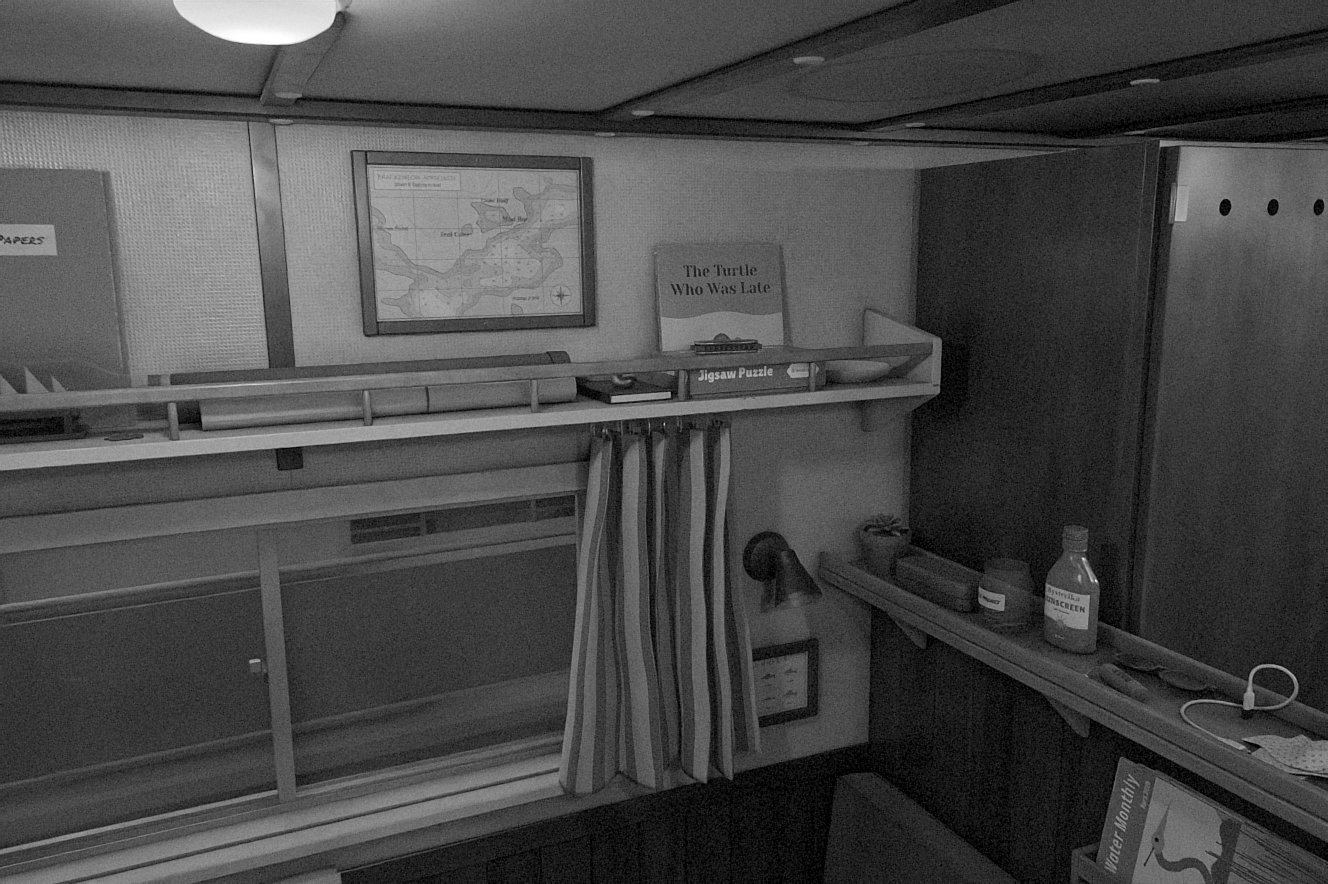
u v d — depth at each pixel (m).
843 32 0.872
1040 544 1.539
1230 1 0.823
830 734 1.838
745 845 1.802
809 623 1.779
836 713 1.836
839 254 1.680
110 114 1.224
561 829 1.640
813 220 1.650
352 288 1.379
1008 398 1.573
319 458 1.399
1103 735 1.364
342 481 1.416
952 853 1.590
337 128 1.339
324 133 1.334
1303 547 1.509
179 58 1.009
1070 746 1.419
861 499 1.781
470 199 1.418
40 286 1.216
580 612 1.501
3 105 1.152
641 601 1.493
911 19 0.806
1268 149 1.344
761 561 1.694
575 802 1.649
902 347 1.538
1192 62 1.057
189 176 1.280
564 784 1.569
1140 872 1.278
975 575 1.560
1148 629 1.406
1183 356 1.346
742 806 1.785
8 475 1.255
